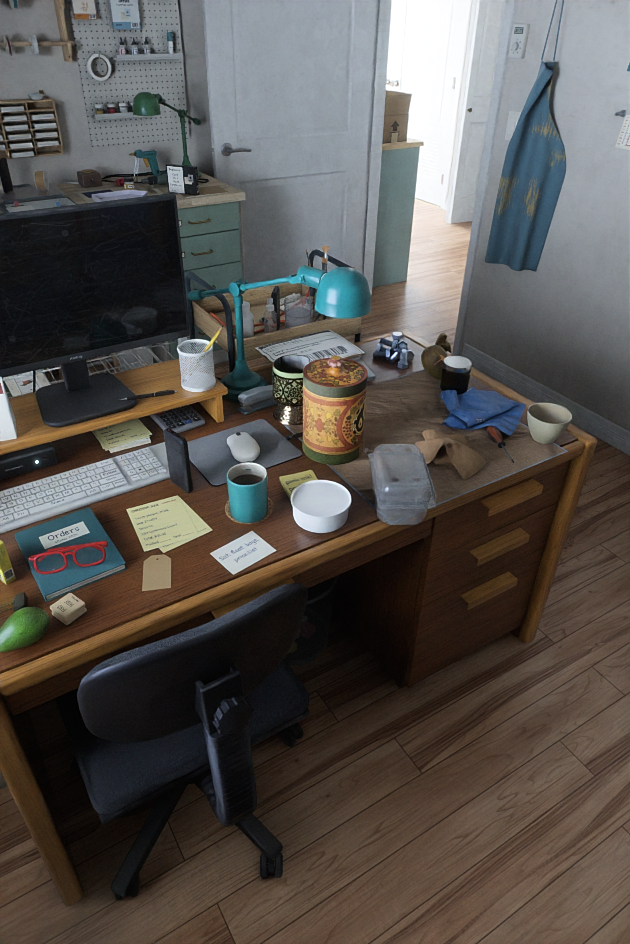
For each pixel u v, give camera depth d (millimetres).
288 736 1696
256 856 1502
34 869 1474
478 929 1390
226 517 1328
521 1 2672
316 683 1884
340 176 3760
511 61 2794
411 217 4347
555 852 1518
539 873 1481
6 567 1152
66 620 1086
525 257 2961
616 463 2807
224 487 1409
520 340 3211
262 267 3811
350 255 4064
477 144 5439
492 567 1692
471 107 5237
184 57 3186
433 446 1486
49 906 1414
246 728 1088
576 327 2911
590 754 1718
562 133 2690
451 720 1793
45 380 1832
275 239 3760
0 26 2762
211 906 1418
